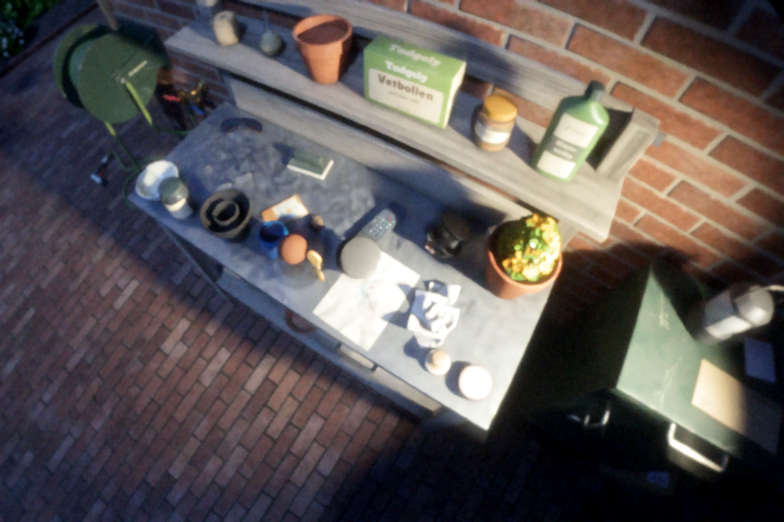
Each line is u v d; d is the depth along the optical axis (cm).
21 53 295.2
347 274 95.4
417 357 91.4
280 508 150.9
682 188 68.7
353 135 106.7
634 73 58.1
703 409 68.5
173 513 149.2
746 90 49.2
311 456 160.1
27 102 269.6
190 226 108.2
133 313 188.8
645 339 75.6
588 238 96.7
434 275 100.2
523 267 80.0
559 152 65.8
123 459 158.6
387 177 113.7
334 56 76.0
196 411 168.3
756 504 115.8
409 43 78.0
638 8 50.1
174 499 151.8
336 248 104.0
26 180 231.8
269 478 156.3
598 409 90.2
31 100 270.2
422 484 154.4
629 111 61.9
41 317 188.5
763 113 49.8
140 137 242.3
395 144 112.7
